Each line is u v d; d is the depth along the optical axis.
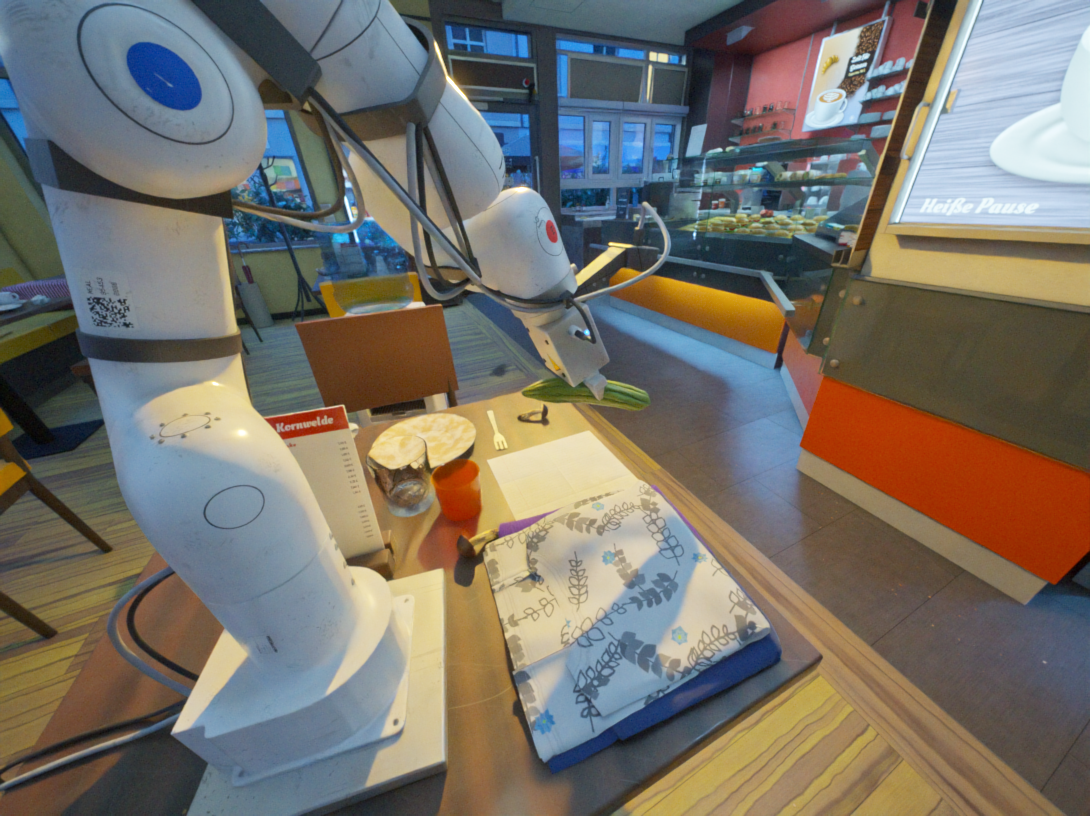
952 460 1.209
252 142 0.177
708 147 5.407
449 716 0.336
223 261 0.280
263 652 0.260
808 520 1.467
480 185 0.269
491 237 0.327
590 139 5.087
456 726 0.329
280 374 2.944
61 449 2.080
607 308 4.331
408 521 0.543
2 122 3.102
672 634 0.367
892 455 1.360
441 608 0.406
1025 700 0.936
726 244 2.638
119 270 0.236
